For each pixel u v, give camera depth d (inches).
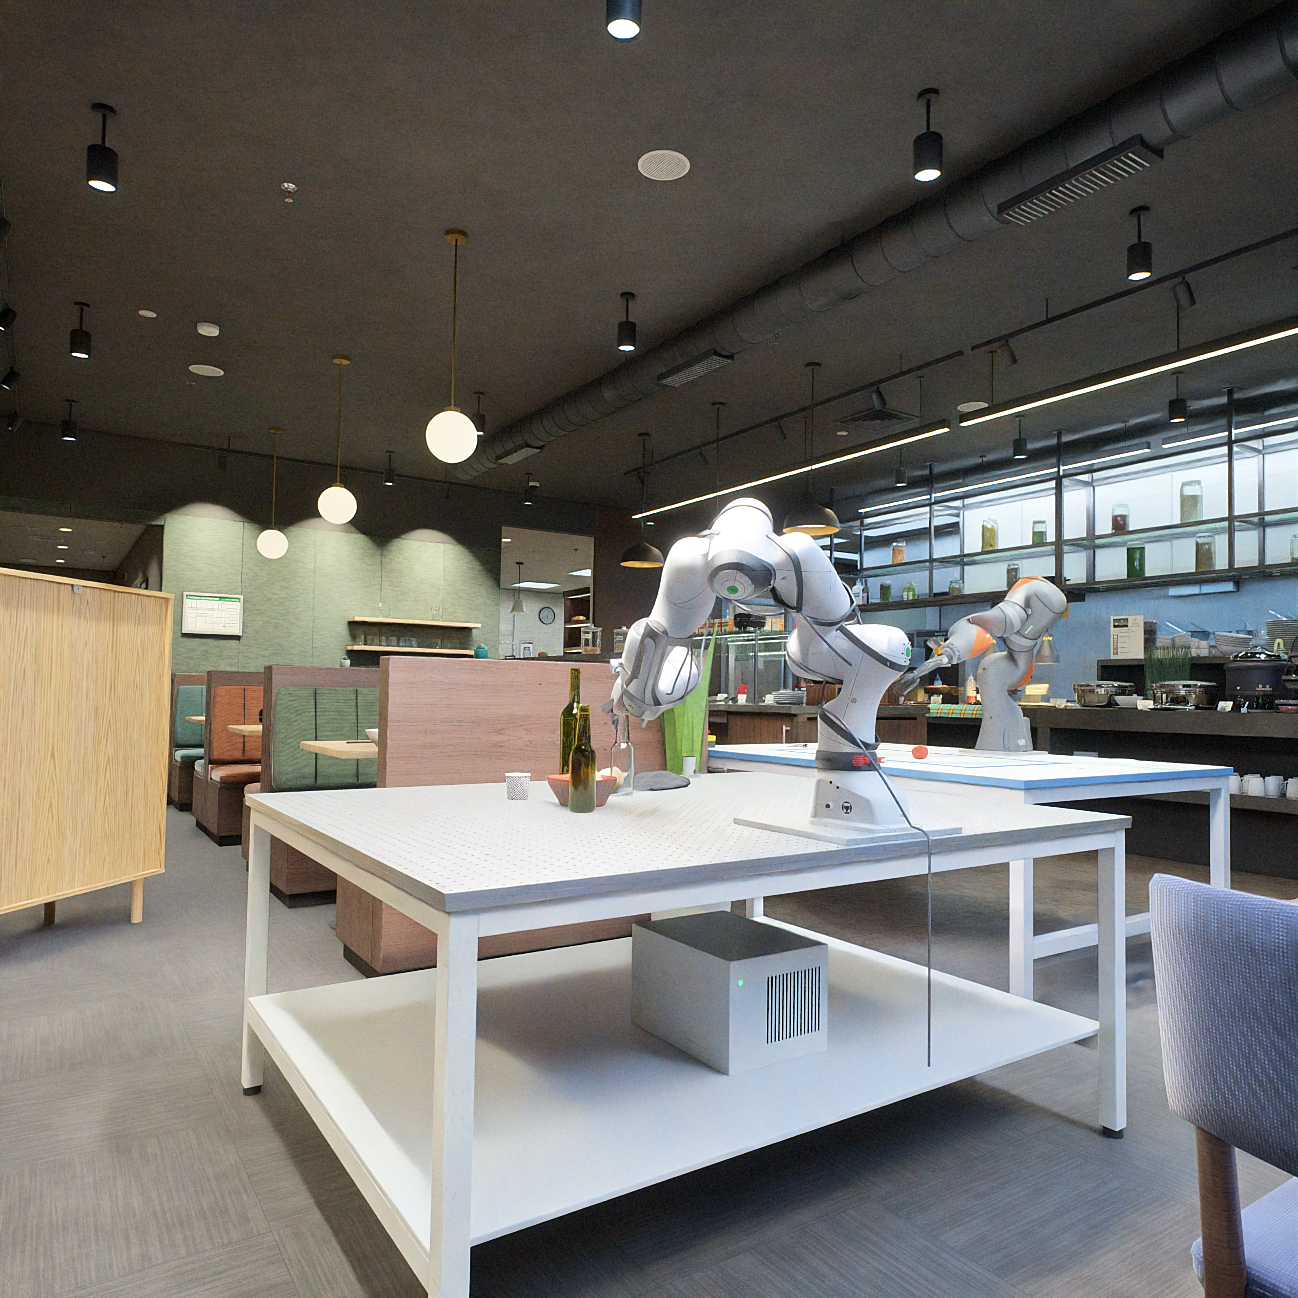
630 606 400.60
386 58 117.97
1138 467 273.36
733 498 376.78
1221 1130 32.12
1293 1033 29.15
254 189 149.41
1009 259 168.93
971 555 299.54
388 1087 67.97
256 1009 84.10
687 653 72.43
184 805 285.37
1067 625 379.77
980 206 133.19
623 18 95.10
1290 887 194.57
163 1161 74.97
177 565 304.17
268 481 320.27
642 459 316.50
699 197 149.48
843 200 149.73
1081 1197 71.73
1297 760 211.45
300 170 143.70
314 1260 62.29
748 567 63.41
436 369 231.26
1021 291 182.05
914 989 92.76
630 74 120.19
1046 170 124.36
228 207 155.14
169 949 135.25
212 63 119.56
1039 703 283.07
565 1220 67.39
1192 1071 32.89
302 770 175.67
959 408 254.72
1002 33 111.89
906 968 99.91
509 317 198.45
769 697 252.35
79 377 242.08
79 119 131.92
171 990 117.03
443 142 135.71
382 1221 54.18
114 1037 101.18
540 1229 66.21
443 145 136.45
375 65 119.33
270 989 117.93
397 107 127.79
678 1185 72.41
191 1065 93.97
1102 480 286.84
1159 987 33.87
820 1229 66.78
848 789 68.99
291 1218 67.16
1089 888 189.77
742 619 226.55
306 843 71.50
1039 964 134.56
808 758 144.05
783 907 168.02
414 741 118.72
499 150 137.46
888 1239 65.70
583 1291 59.47
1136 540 270.43
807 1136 80.80
